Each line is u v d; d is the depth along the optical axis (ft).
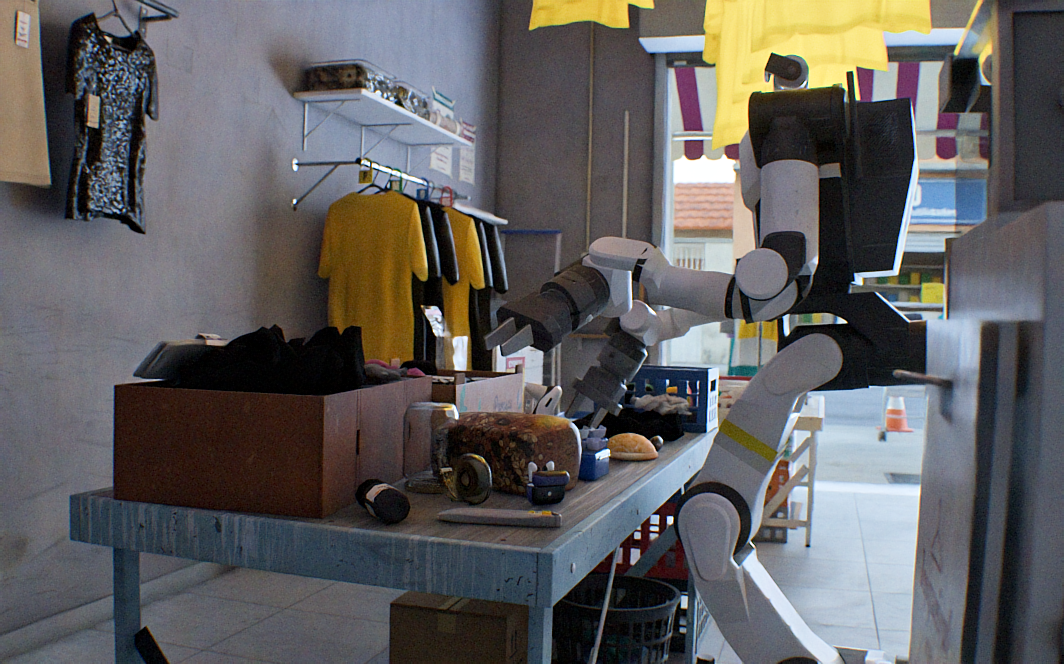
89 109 8.515
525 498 5.157
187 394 4.600
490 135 20.217
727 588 5.727
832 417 32.333
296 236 12.931
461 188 18.716
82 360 9.127
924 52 17.886
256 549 4.396
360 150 14.630
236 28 11.395
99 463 9.378
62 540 8.883
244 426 4.543
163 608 9.923
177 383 5.135
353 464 4.853
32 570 8.507
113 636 8.959
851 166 5.416
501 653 7.595
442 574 4.107
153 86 9.387
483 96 19.740
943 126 22.267
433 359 13.660
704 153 24.013
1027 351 1.727
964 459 1.843
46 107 8.547
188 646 8.824
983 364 1.778
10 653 8.195
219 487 4.570
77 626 9.028
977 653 1.718
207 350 5.097
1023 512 1.699
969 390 1.832
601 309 5.169
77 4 8.843
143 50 9.265
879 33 8.381
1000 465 1.709
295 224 12.896
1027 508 1.667
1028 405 1.701
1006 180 2.093
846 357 5.525
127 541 4.631
